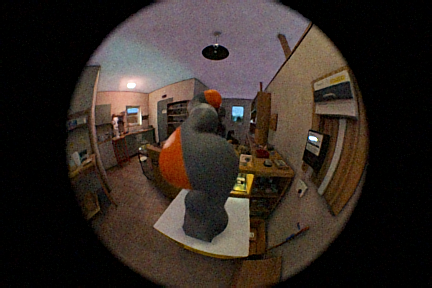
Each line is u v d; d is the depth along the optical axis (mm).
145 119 3112
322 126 245
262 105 1403
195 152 184
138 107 2705
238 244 206
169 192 1087
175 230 254
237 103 5123
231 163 206
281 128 937
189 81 2327
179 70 1668
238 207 431
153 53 744
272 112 1285
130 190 1021
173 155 184
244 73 1840
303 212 261
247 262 176
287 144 759
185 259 303
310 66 207
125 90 1689
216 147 199
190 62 1379
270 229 535
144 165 1636
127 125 2341
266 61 1089
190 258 331
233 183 231
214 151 193
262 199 885
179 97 2564
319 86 181
